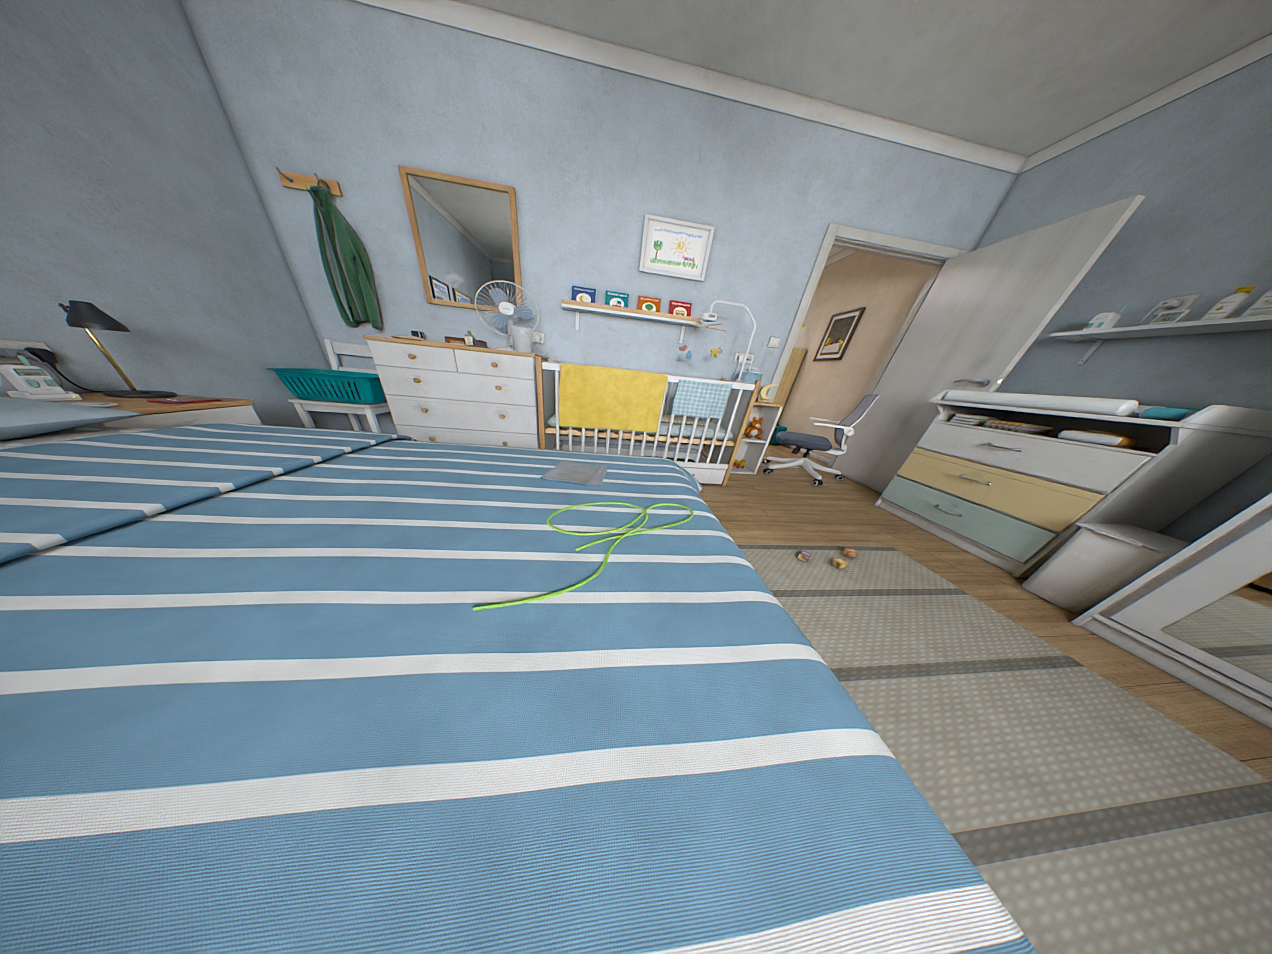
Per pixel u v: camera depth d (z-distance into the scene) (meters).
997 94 1.464
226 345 1.505
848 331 3.116
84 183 1.074
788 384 3.977
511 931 0.146
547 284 1.944
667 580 0.414
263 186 1.583
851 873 0.176
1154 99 1.397
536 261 1.873
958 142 1.743
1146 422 1.040
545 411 1.870
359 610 0.309
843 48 1.338
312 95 1.439
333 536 0.421
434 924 0.145
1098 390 1.516
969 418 1.661
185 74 1.299
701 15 1.272
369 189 1.629
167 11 1.236
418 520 0.484
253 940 0.136
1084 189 1.609
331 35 1.354
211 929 0.137
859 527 1.767
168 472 0.514
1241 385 1.175
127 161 1.163
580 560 0.433
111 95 1.117
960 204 1.937
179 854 0.156
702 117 1.610
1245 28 1.135
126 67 1.145
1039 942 0.435
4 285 0.946
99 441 0.602
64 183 1.035
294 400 1.743
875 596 1.158
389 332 1.998
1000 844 0.529
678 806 0.196
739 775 0.215
